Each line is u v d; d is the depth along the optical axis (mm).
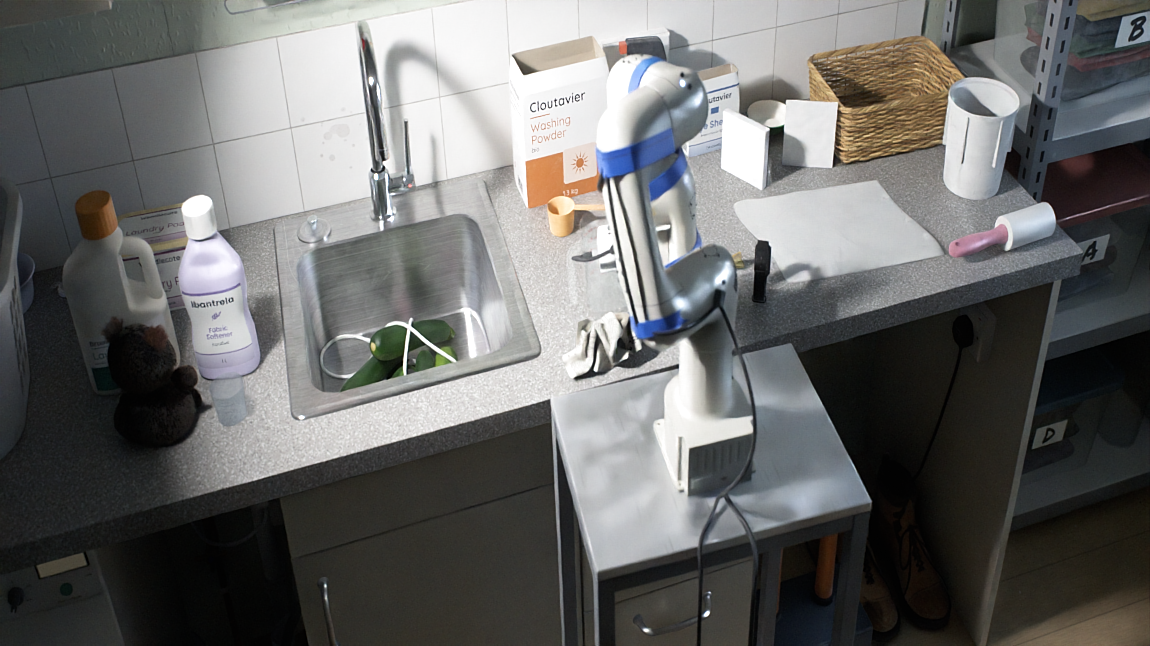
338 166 2255
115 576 1933
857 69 2530
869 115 2468
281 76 2138
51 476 1785
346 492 1884
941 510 2733
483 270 2235
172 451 1816
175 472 1783
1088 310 2621
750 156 2268
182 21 2043
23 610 1822
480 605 2096
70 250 2165
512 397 1879
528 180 2228
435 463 1914
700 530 1623
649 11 2310
